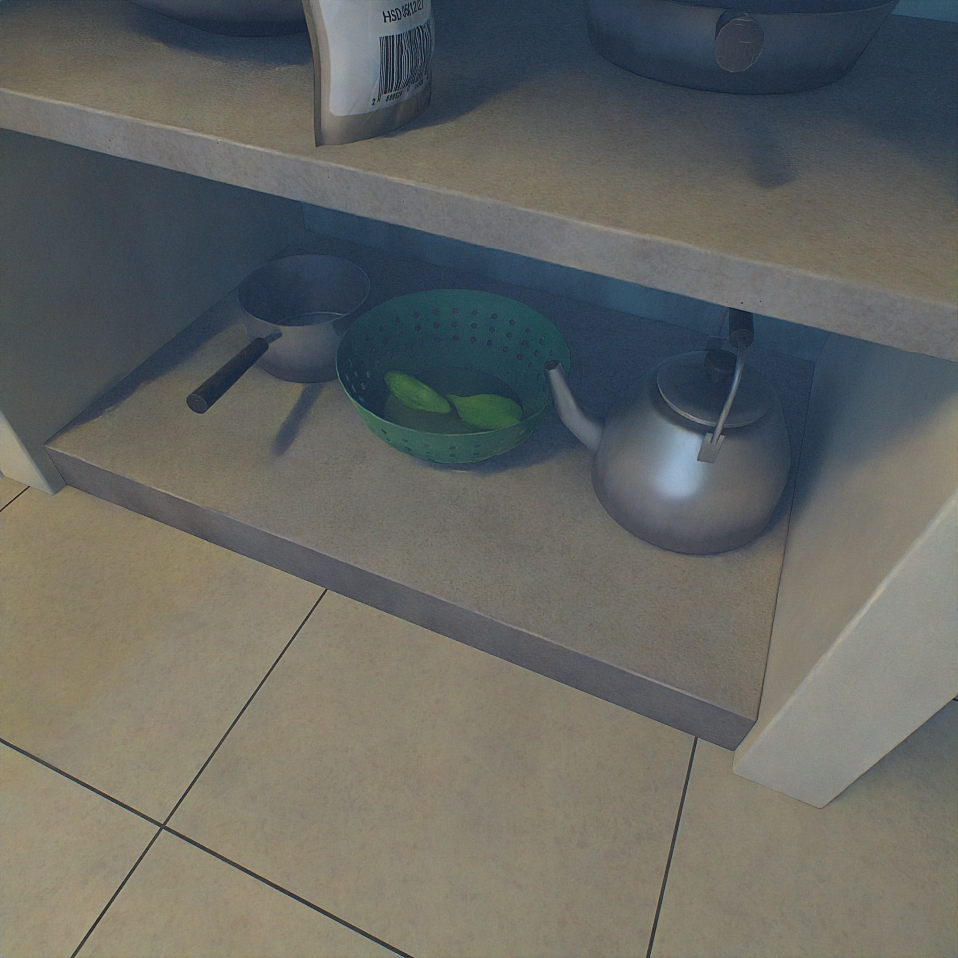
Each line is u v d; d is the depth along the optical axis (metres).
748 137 0.452
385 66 0.402
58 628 0.709
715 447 0.625
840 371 0.743
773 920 0.554
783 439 0.670
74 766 0.618
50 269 0.729
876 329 0.347
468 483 0.765
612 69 0.532
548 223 0.379
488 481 0.768
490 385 0.871
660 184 0.402
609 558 0.702
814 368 0.923
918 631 0.420
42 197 0.697
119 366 0.855
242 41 0.551
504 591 0.672
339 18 0.377
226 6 0.483
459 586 0.675
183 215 0.875
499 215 0.387
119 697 0.662
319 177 0.417
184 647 0.699
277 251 1.074
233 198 0.949
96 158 0.739
